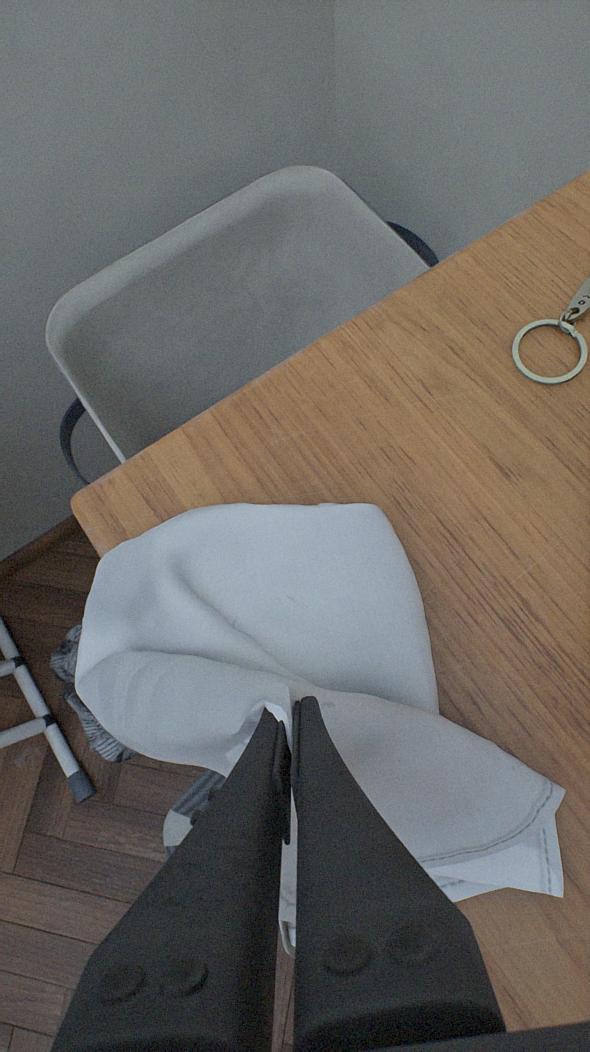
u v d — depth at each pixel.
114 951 0.065
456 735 0.178
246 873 0.077
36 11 0.544
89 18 0.573
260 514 0.228
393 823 0.184
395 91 0.702
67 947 1.008
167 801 1.069
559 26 0.490
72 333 0.774
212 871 0.076
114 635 0.278
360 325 0.282
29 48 0.564
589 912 0.203
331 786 0.093
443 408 0.266
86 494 0.266
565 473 0.253
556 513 0.248
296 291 0.970
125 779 1.086
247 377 1.083
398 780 0.167
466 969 0.057
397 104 0.713
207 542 0.229
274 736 0.118
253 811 0.090
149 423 1.015
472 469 0.256
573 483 0.251
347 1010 0.054
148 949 0.064
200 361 0.981
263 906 0.075
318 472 0.261
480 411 0.264
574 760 0.219
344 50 0.735
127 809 1.070
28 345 0.834
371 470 0.259
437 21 0.591
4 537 1.143
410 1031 0.054
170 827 1.048
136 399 0.960
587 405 0.262
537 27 0.507
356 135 0.818
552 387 0.265
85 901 1.028
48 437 1.001
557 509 0.248
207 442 0.269
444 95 0.642
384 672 0.214
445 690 0.229
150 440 1.035
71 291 0.743
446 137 0.677
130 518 0.261
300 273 0.936
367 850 0.076
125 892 1.028
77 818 1.071
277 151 0.820
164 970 0.060
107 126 0.664
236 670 0.155
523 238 0.291
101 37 0.592
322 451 0.264
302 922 0.067
